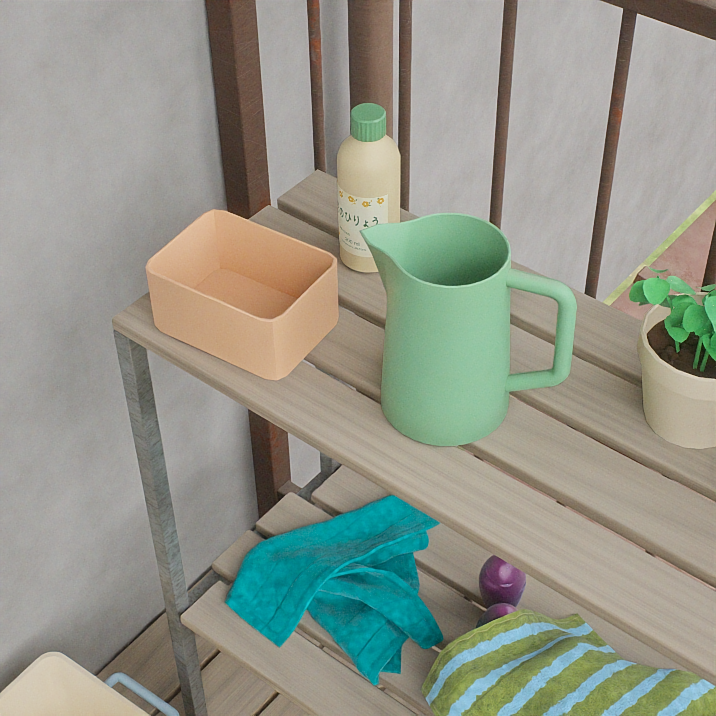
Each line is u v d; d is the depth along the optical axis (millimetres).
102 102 1416
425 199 2068
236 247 1304
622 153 2621
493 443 1163
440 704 1418
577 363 1233
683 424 1132
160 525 1484
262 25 1571
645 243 2952
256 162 1601
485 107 2094
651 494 1119
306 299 1199
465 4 1913
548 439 1165
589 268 1340
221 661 1900
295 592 1577
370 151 1240
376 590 1572
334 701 1508
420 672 1533
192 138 1559
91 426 1643
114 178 1482
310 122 1734
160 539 1504
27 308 1461
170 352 1253
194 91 1526
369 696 1512
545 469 1140
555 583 1059
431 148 2014
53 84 1349
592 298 1298
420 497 1120
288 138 1710
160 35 1442
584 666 1426
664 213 2965
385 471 1141
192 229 1271
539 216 2437
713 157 3064
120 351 1312
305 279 1275
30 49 1306
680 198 3007
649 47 2502
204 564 2012
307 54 1666
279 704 1848
